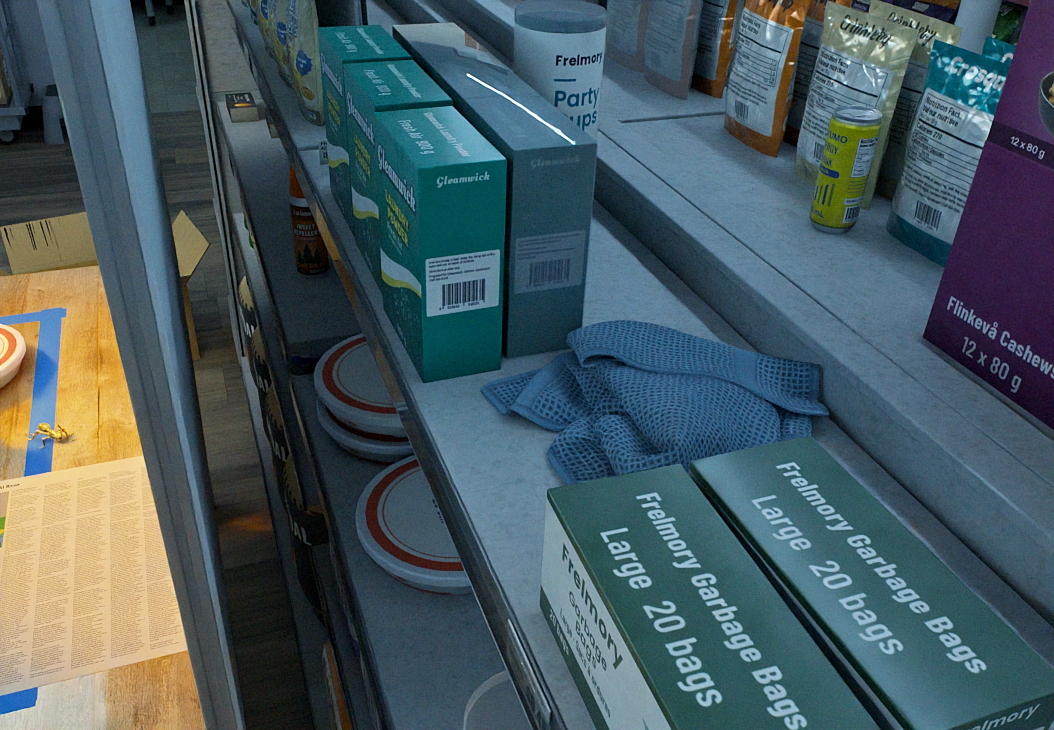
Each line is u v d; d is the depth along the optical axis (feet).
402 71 2.929
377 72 2.910
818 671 1.415
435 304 2.463
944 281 2.772
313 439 4.235
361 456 4.087
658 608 1.509
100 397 5.289
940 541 2.123
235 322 8.848
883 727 1.402
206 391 9.391
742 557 1.613
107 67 2.002
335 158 3.456
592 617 1.604
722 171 4.029
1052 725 1.721
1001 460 2.112
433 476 2.397
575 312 2.694
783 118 4.221
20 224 9.384
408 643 3.279
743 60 4.202
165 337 2.371
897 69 3.429
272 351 6.379
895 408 2.279
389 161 2.504
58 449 4.890
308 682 5.931
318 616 6.289
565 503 1.715
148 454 2.532
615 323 2.638
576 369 2.579
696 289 3.164
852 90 3.590
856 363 2.437
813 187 3.906
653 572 1.576
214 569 2.958
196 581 2.818
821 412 2.432
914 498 2.248
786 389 2.583
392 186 2.522
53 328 5.895
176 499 2.666
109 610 3.991
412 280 2.493
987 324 2.648
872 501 1.749
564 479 2.229
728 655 1.435
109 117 2.055
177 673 3.733
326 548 5.276
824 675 1.410
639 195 3.381
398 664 3.202
